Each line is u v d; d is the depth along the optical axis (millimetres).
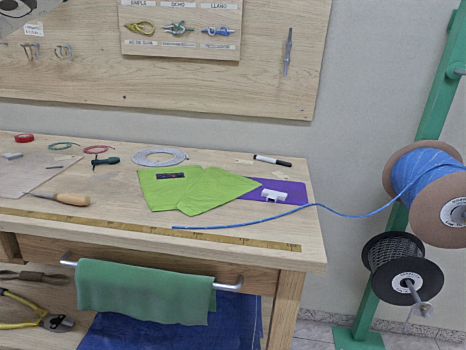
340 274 1358
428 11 906
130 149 1134
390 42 953
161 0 968
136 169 976
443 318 1379
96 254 754
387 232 1115
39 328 1065
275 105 1069
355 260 1315
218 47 1002
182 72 1067
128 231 678
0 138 1181
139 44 1034
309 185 926
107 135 1234
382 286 1043
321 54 979
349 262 1324
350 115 1064
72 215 725
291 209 794
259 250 639
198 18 974
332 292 1408
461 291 1304
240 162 1063
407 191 887
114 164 1004
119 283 695
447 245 835
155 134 1202
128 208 764
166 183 890
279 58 1002
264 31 975
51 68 1129
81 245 749
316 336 1419
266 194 837
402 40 946
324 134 1105
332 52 989
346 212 1224
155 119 1175
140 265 748
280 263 630
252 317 1138
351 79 1015
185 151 1139
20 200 775
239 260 642
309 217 763
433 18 911
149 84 1102
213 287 682
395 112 1038
